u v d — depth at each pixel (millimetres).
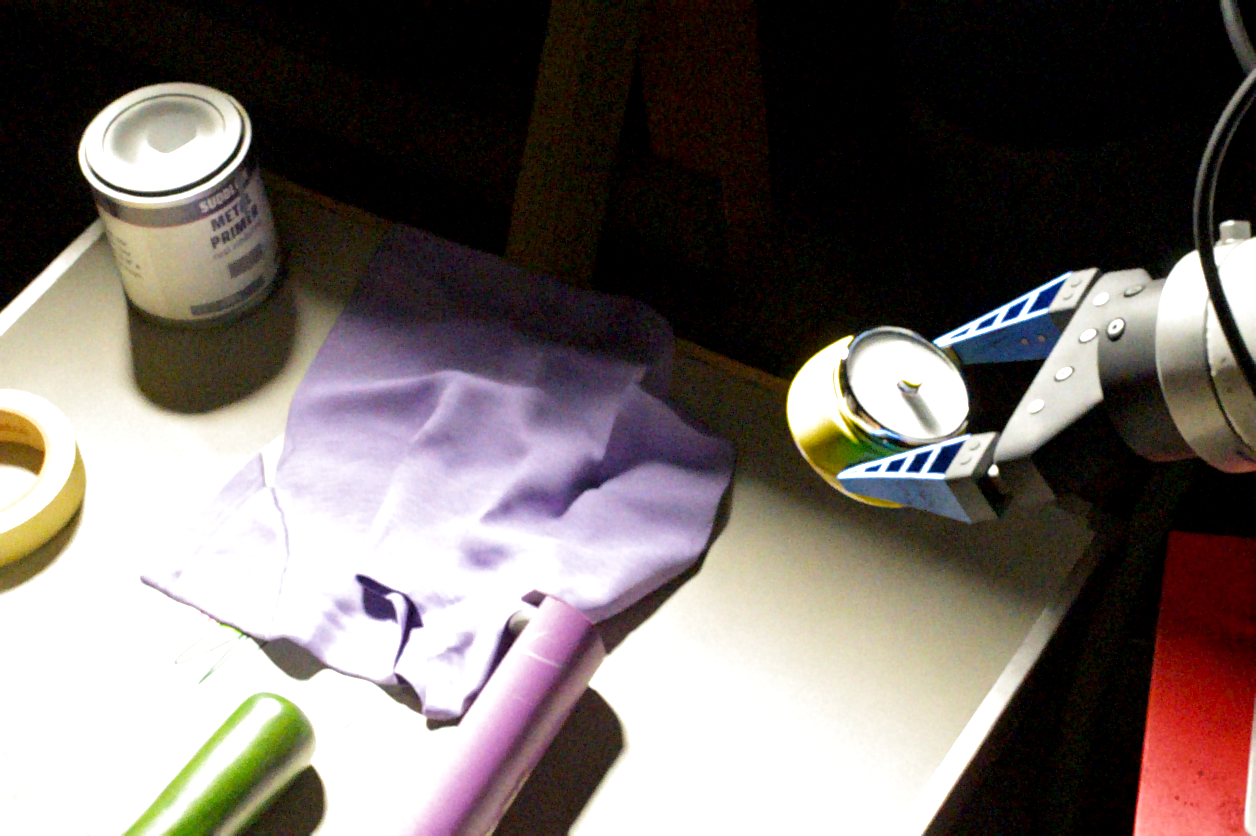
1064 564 1413
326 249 1604
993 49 2475
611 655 1403
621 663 1399
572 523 1449
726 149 2334
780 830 1328
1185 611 1376
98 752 1393
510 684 1327
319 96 2524
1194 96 2412
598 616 1402
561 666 1342
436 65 2762
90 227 1633
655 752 1363
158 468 1510
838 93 2687
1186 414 980
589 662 1356
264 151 2703
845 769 1347
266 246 1568
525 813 1348
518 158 2422
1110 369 1004
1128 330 1002
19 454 1526
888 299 2504
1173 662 1358
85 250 1622
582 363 1499
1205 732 1331
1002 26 2463
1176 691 1347
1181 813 1304
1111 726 1968
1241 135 2594
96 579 1464
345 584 1430
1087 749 1898
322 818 1357
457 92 2445
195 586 1451
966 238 2380
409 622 1425
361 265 1594
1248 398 961
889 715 1364
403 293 1573
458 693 1386
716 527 1449
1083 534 1424
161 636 1436
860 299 2508
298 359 1552
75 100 2773
